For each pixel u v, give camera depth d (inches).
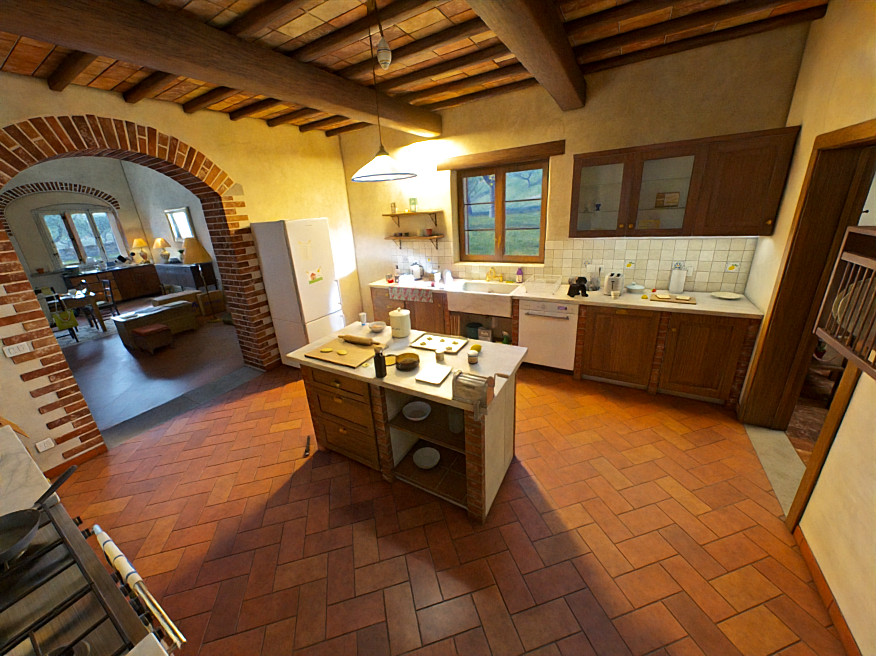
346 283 207.49
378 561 72.53
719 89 105.99
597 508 80.85
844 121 71.72
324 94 97.50
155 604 41.94
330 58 95.95
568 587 64.94
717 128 109.04
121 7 58.07
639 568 67.29
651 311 115.31
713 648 54.56
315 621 62.55
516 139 141.76
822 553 61.59
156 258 371.02
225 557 75.85
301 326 151.99
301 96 92.48
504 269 162.41
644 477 88.54
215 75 74.45
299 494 91.56
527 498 85.04
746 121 105.10
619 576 66.17
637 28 91.38
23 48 77.55
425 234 179.93
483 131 147.72
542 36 68.04
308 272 148.00
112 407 143.55
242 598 67.26
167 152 120.67
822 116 80.81
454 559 71.80
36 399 99.40
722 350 108.20
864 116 65.36
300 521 83.43
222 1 66.98
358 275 215.74
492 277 165.06
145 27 61.15
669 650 54.78
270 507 88.16
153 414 135.86
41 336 98.75
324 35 83.09
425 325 169.85
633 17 85.27
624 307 118.79
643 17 85.61
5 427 70.26
